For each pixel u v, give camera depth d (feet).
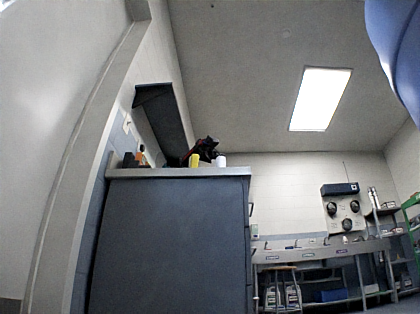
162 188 3.200
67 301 2.033
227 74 9.042
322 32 7.338
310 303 8.609
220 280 2.548
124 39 4.606
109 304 2.356
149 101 4.740
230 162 13.460
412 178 10.784
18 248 1.969
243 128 11.927
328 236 11.010
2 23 1.656
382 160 13.327
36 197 2.361
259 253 8.881
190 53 8.158
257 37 7.633
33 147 2.342
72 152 3.001
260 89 9.724
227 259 2.682
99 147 3.068
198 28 7.304
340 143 13.078
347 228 10.731
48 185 2.600
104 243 2.768
